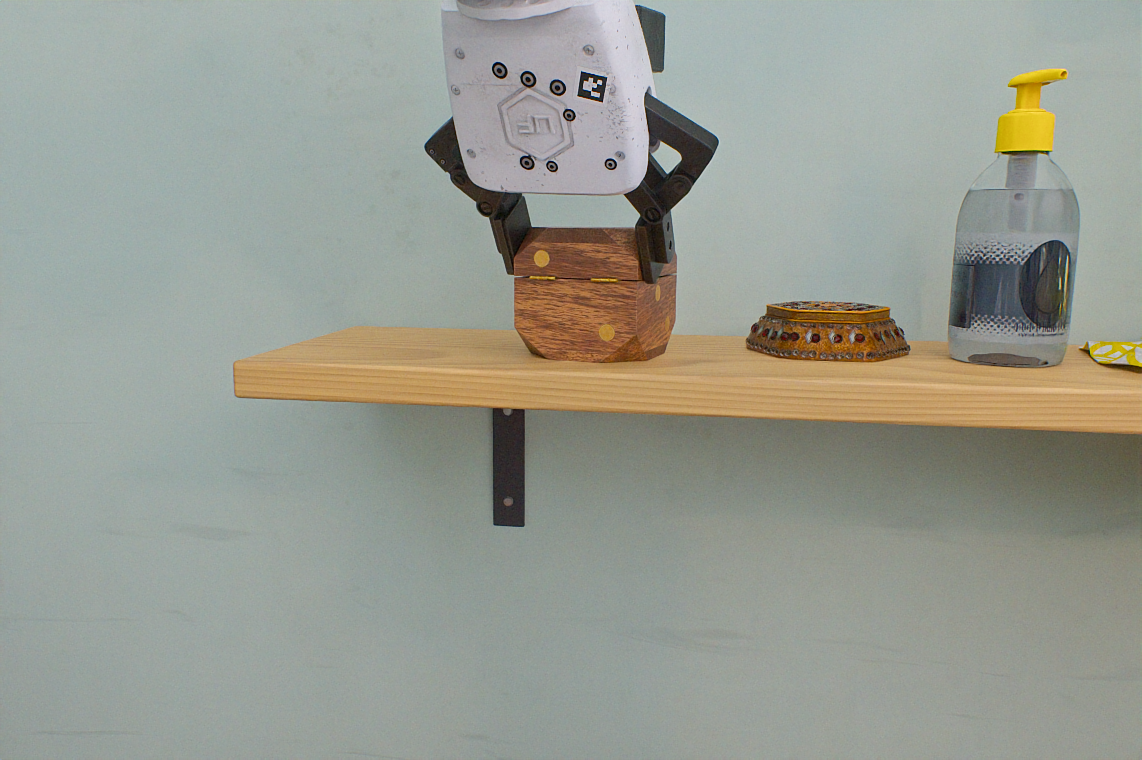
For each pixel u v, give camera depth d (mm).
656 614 721
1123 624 668
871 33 631
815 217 656
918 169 640
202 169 720
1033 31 616
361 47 686
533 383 515
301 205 713
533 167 491
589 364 539
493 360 551
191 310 741
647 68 473
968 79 627
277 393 540
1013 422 479
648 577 717
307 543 758
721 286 673
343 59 690
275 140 708
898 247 650
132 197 733
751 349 600
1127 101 614
